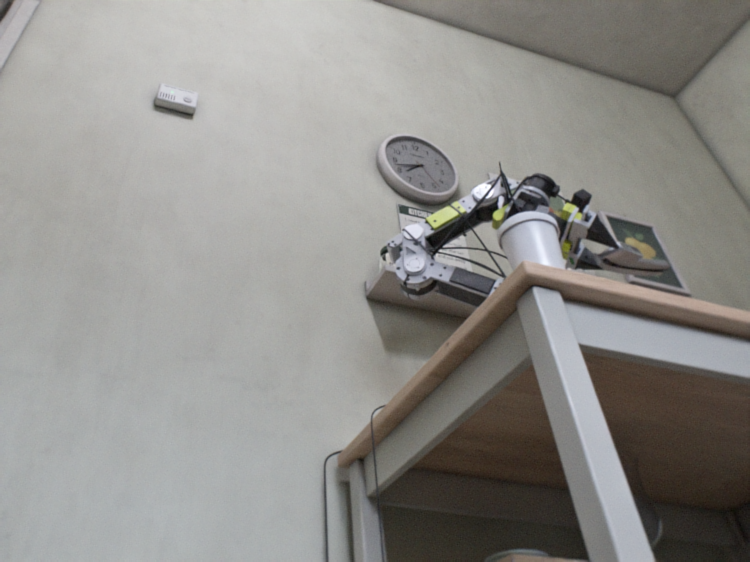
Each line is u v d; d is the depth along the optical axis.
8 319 1.279
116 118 1.773
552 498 1.332
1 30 1.844
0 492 1.071
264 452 1.269
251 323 1.464
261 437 1.288
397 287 1.599
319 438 1.328
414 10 2.850
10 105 1.673
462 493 1.272
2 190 1.484
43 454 1.133
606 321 0.860
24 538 1.039
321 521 1.215
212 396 1.312
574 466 0.696
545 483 1.336
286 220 1.724
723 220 2.524
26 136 1.620
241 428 1.287
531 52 3.003
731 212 2.591
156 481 1.165
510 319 0.891
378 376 1.481
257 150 1.879
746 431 1.166
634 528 0.641
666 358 0.850
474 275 1.268
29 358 1.240
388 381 1.481
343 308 1.584
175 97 1.866
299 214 1.756
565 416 0.727
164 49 2.063
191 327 1.405
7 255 1.375
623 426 1.147
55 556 1.036
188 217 1.616
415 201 1.960
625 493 0.666
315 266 1.647
